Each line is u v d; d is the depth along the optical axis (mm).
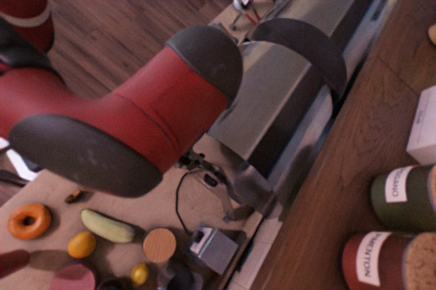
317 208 316
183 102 203
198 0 2309
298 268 284
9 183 1093
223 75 224
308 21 740
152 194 856
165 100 195
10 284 663
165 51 224
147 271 750
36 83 176
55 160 172
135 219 816
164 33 2077
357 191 348
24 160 1274
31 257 694
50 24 591
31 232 680
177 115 199
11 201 712
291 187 628
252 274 727
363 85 418
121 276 758
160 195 865
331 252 306
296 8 785
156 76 203
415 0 574
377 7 925
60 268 710
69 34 1786
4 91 166
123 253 777
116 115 178
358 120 390
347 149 364
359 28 826
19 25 532
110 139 171
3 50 175
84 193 783
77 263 704
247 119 553
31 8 494
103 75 1794
